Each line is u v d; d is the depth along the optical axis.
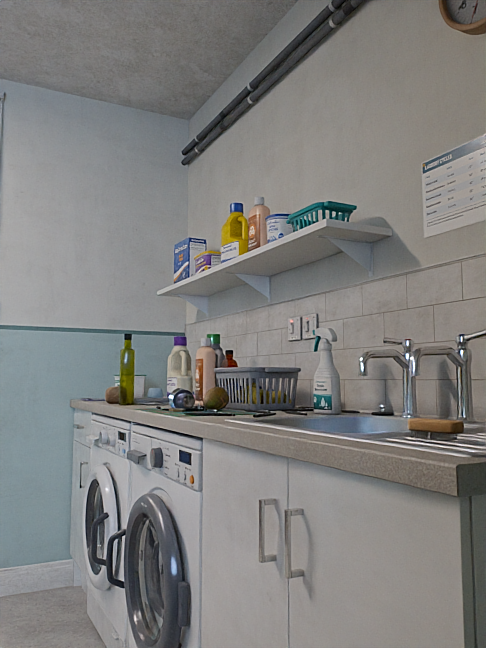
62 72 2.810
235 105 2.691
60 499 2.815
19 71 2.802
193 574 1.406
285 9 2.329
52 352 2.861
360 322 1.809
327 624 0.911
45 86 2.944
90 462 2.492
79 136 3.024
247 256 2.029
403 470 0.748
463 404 1.311
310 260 2.063
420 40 1.644
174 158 3.261
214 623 1.285
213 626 1.289
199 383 2.121
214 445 1.332
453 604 0.689
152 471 1.730
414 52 1.664
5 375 2.753
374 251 1.781
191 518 1.435
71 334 2.911
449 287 1.489
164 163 3.230
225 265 2.193
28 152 2.898
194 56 2.668
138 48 2.605
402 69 1.707
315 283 2.066
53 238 2.915
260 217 2.171
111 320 3.011
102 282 3.008
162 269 3.166
